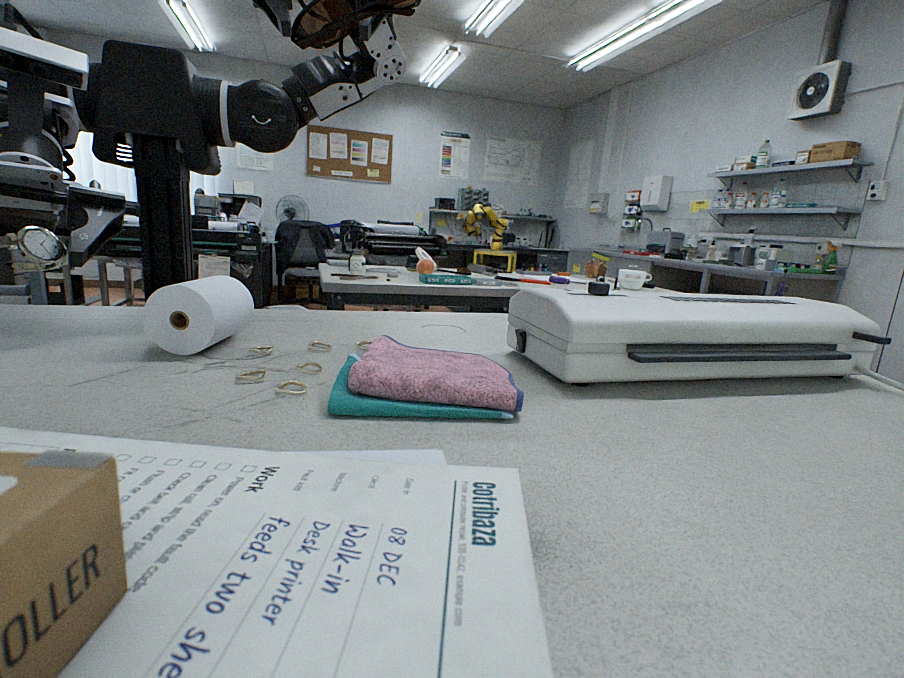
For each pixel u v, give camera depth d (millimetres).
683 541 207
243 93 726
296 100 762
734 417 361
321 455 238
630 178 5482
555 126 6924
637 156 5366
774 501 245
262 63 5724
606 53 4401
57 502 114
